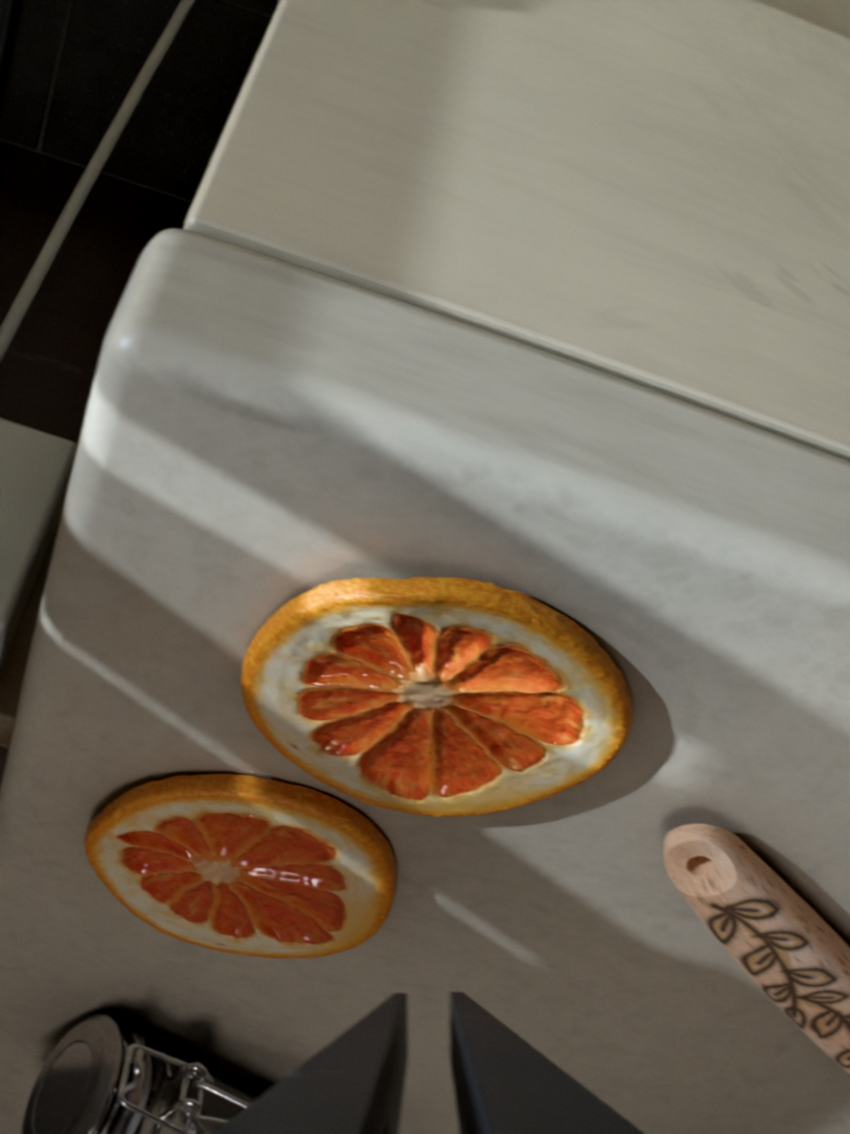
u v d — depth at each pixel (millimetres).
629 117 365
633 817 334
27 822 366
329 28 348
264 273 277
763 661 293
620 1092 432
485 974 391
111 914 393
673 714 308
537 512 272
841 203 373
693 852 325
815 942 341
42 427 1140
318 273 284
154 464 275
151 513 284
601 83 371
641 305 317
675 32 403
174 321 262
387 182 316
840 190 377
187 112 1292
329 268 294
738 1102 429
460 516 275
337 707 311
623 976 384
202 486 278
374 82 339
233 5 1217
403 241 305
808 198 369
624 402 287
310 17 348
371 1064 176
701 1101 431
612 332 308
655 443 282
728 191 358
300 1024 424
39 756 345
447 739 316
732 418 296
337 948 379
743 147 374
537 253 317
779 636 288
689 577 279
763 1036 399
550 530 275
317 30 345
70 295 1238
